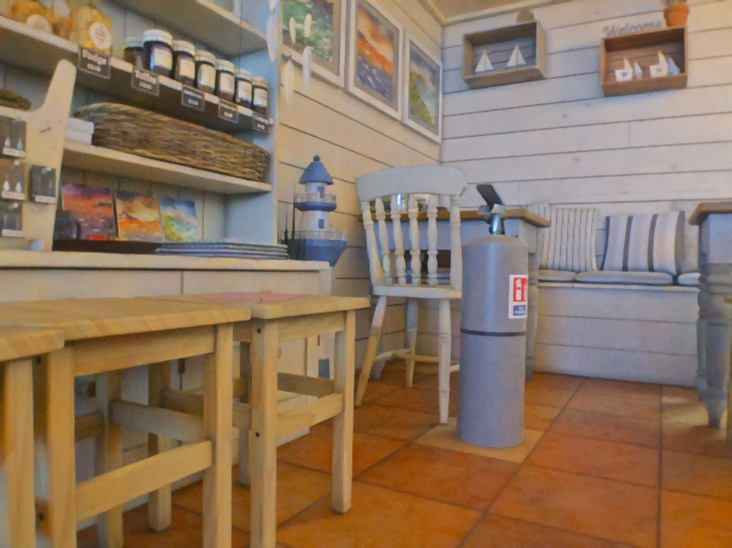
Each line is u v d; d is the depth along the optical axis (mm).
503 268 1517
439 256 3015
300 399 1529
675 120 2773
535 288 2455
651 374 2431
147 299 964
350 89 2408
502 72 3041
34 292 866
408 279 2749
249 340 881
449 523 1054
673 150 2780
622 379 2494
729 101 2646
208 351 764
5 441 445
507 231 2103
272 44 1565
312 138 2216
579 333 2593
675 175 2777
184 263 1119
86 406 952
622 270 2740
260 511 862
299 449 1475
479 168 3322
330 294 1948
